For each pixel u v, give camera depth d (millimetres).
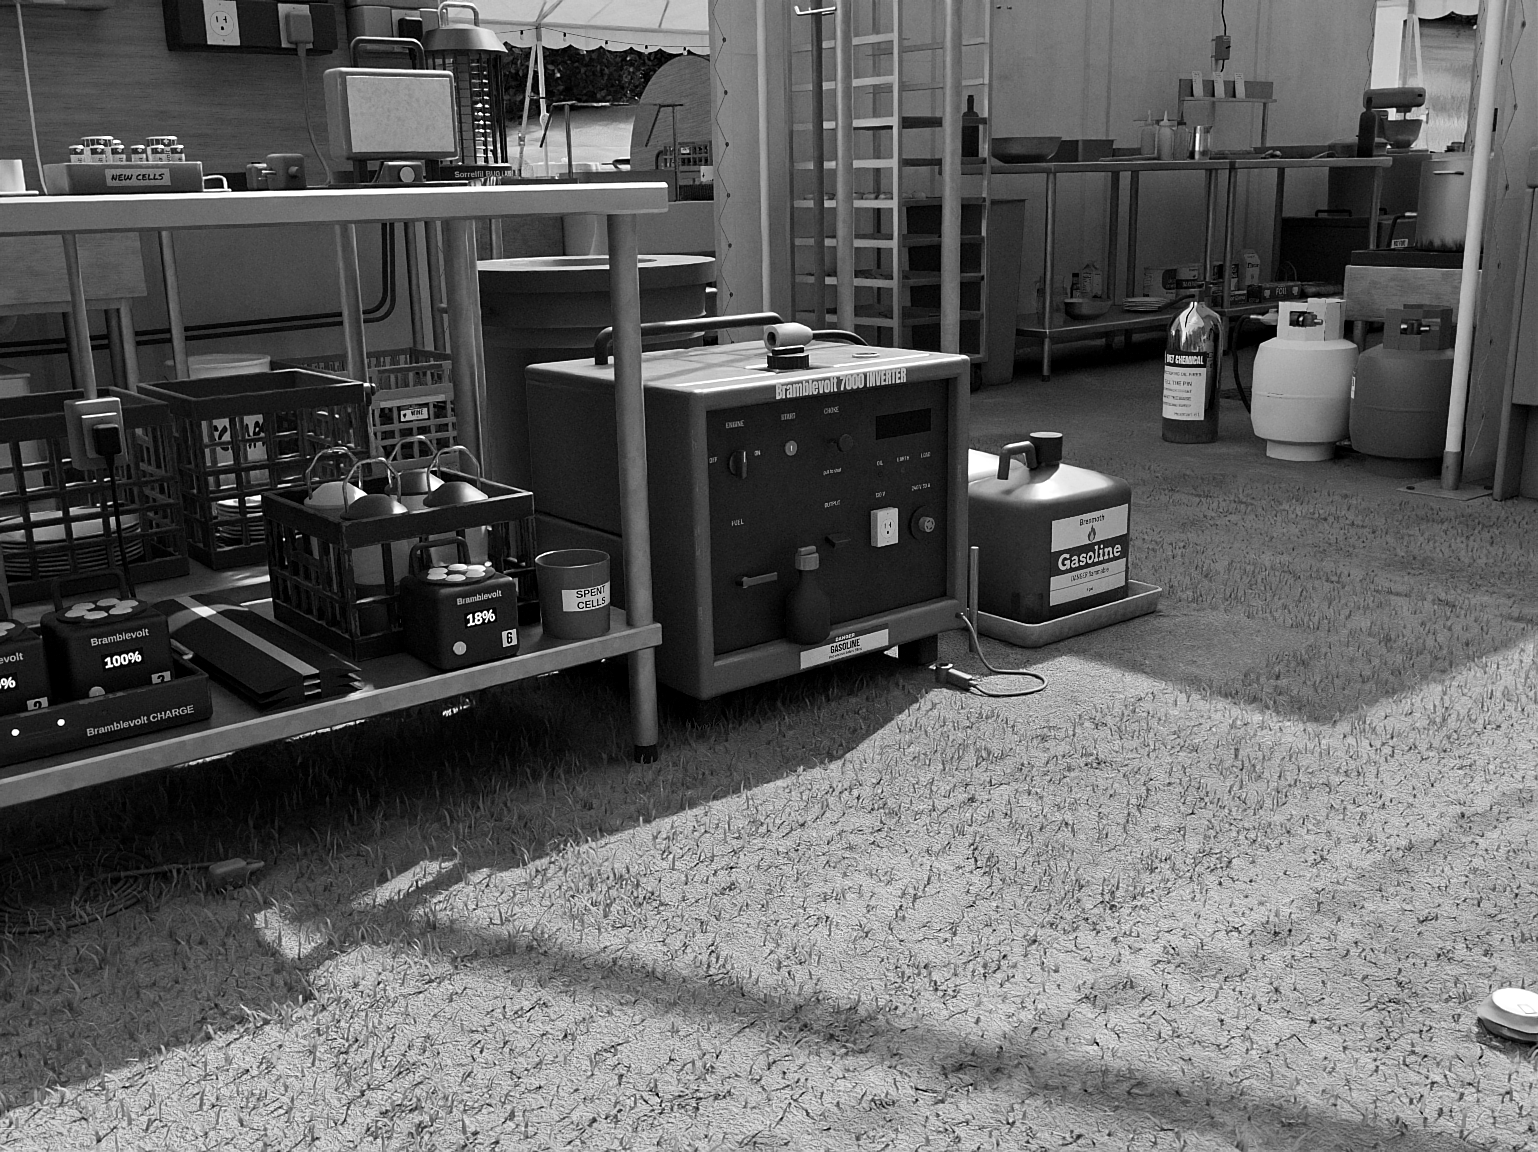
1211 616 3021
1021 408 5744
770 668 2453
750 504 2396
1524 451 4006
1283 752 2311
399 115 1907
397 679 2044
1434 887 1869
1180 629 2940
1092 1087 1476
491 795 2214
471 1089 1495
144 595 2498
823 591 2456
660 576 2403
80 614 1869
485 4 14836
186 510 2727
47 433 2436
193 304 4933
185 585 2556
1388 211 8379
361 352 3156
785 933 1789
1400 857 1952
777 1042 1557
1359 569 3349
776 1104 1460
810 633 2440
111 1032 1611
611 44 16121
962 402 2618
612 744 2371
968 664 2758
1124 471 4497
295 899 1903
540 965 1729
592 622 2207
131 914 1873
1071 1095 1464
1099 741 2372
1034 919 1811
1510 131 3905
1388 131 8457
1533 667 2668
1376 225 7836
